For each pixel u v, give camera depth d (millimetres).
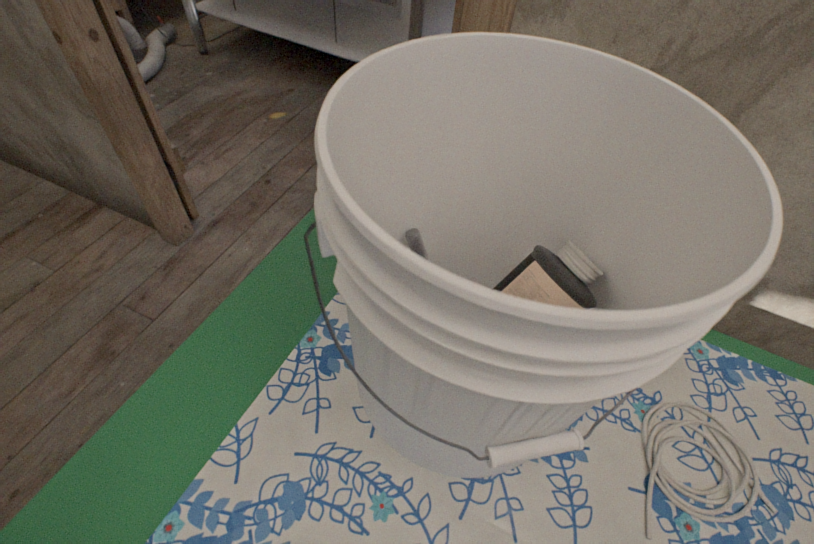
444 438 392
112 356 1342
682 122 360
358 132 366
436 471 486
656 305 382
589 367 245
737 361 618
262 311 603
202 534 436
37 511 437
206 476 469
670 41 584
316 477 478
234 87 2331
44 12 1024
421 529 455
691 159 357
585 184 462
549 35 640
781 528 486
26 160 1728
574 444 372
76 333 1379
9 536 423
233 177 1891
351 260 260
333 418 519
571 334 224
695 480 510
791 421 568
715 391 585
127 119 1256
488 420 334
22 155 1711
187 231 1644
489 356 244
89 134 1385
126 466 469
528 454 364
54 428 1200
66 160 1581
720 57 573
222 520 445
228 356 558
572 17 612
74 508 442
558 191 488
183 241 1647
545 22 630
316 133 279
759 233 268
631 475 508
